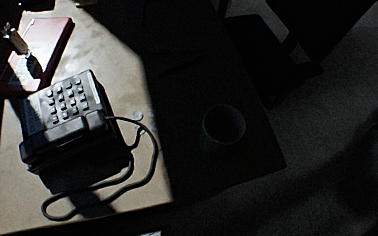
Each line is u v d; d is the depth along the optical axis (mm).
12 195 397
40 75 506
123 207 411
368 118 1418
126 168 446
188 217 1082
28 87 489
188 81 548
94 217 398
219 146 392
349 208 1126
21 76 502
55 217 383
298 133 1327
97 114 416
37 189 409
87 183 425
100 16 638
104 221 842
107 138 433
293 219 1095
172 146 473
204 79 553
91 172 436
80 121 398
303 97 1450
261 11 1829
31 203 395
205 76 557
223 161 465
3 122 467
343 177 1211
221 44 610
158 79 545
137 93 524
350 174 1221
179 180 443
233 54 597
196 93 534
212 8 680
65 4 663
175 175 447
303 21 828
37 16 634
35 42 555
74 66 549
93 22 625
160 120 498
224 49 603
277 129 1330
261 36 1018
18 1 645
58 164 418
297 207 1125
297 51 1643
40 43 553
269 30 1045
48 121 435
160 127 490
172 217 1077
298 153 1268
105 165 445
